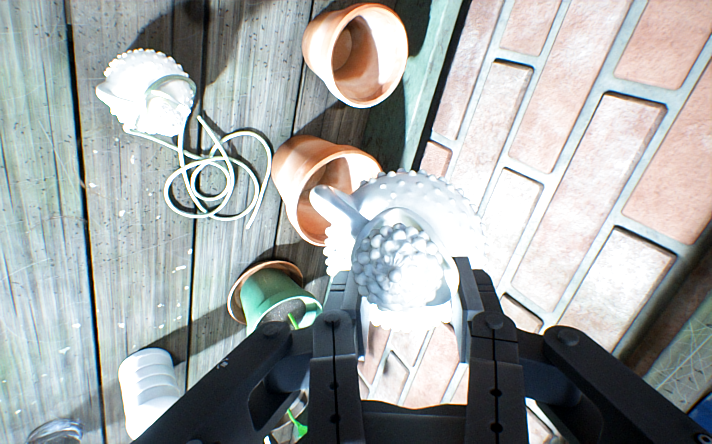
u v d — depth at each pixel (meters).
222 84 0.463
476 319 0.117
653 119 0.360
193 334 0.624
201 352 0.652
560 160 0.438
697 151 0.334
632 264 0.381
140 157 0.455
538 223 0.465
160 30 0.405
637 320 0.387
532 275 0.470
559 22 0.428
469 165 0.532
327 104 0.547
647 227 0.375
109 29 0.383
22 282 0.455
